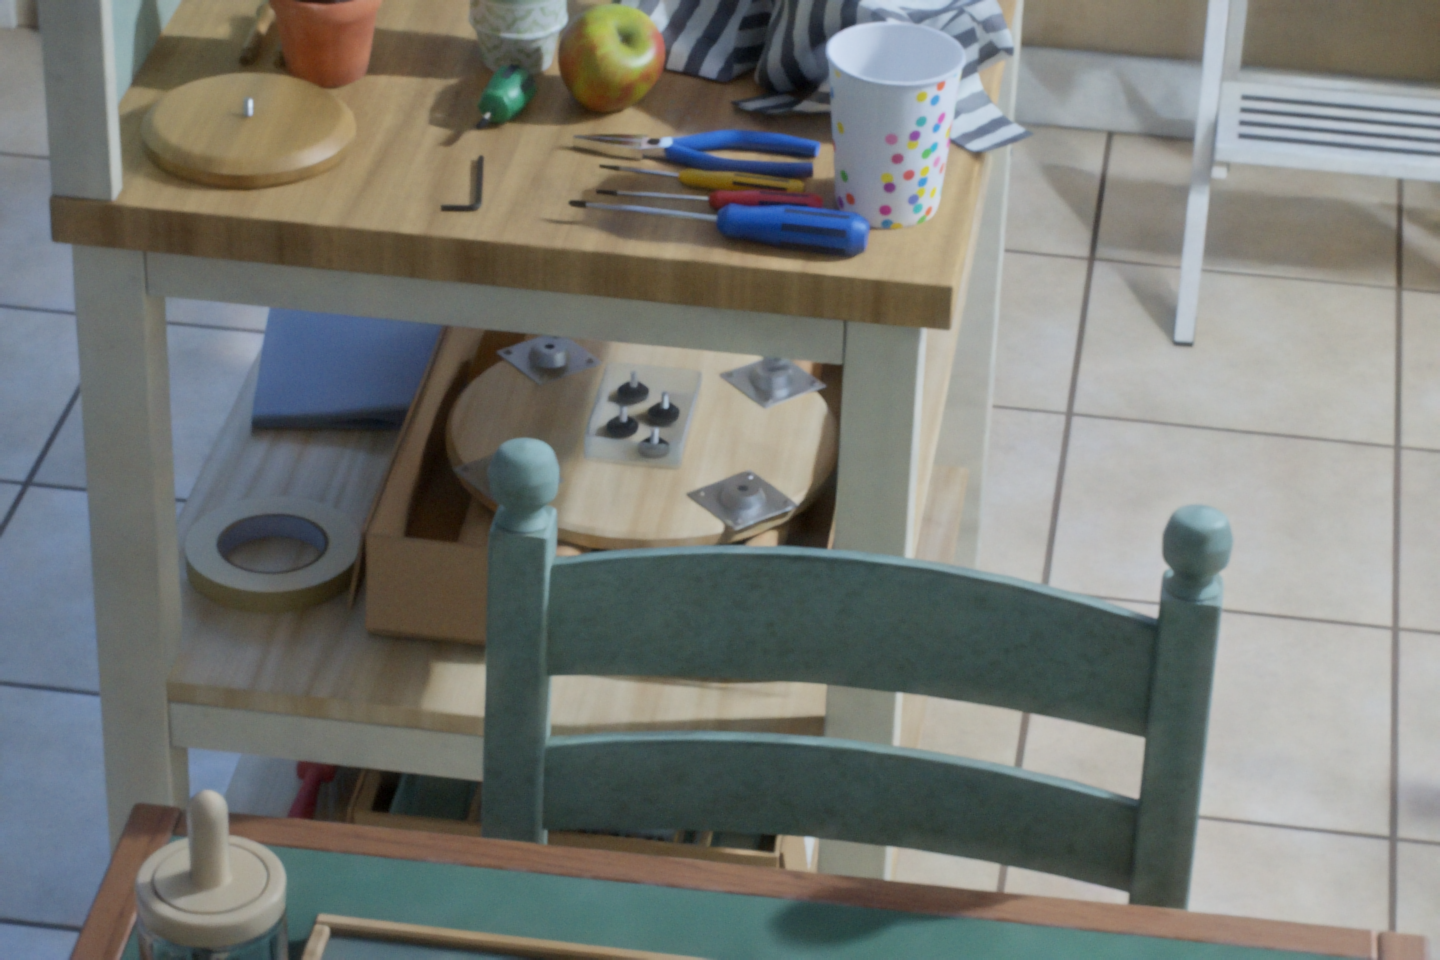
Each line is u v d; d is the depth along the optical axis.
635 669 2.398
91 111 2.625
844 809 2.432
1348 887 3.478
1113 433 4.103
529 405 3.101
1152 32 4.612
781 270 2.610
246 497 3.082
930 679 2.385
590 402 3.109
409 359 3.213
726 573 2.370
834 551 2.371
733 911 2.317
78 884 3.430
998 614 2.356
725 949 2.287
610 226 2.651
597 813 2.440
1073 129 4.674
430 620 2.894
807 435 3.079
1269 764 3.627
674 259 2.618
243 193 2.675
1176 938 2.308
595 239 2.636
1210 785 3.597
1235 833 3.538
